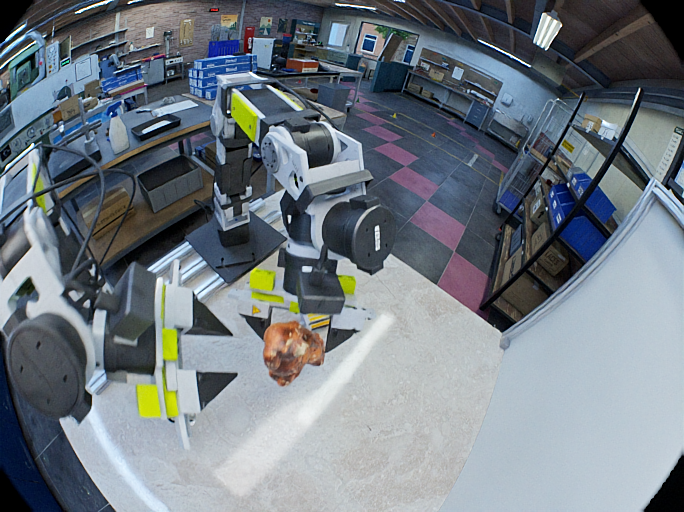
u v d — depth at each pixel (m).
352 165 0.250
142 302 0.129
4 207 0.074
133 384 0.395
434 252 1.992
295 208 0.275
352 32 6.831
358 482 0.381
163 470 0.295
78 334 0.100
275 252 0.737
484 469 0.345
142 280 0.138
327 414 0.477
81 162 0.661
